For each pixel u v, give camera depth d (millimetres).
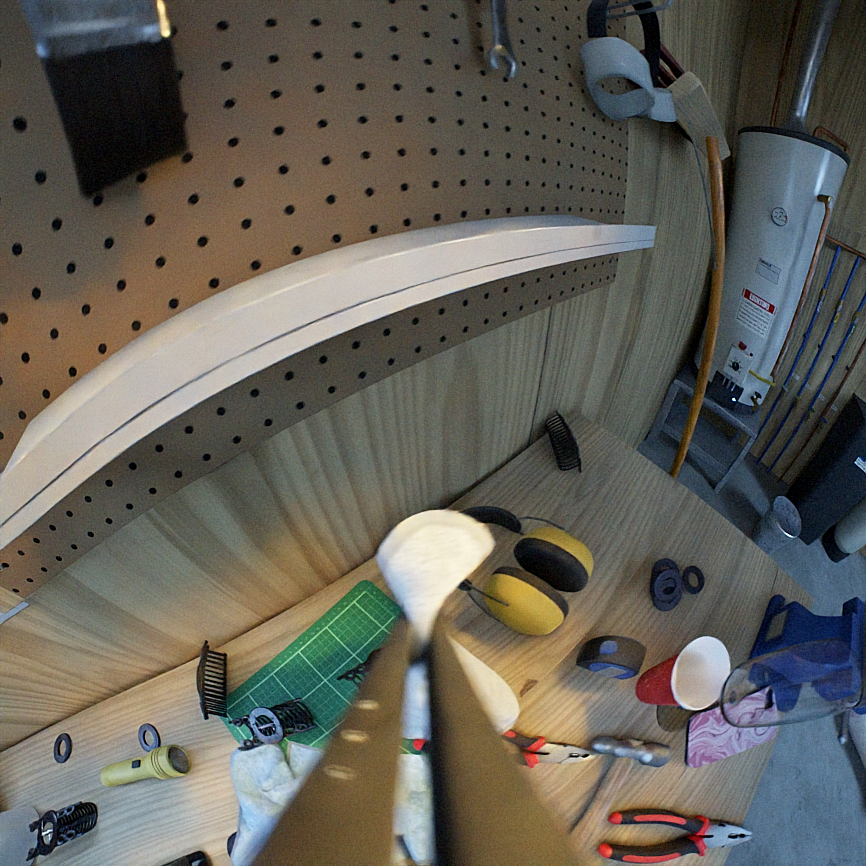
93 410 58
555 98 182
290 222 149
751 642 238
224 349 82
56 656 126
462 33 107
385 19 82
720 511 1316
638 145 320
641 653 245
